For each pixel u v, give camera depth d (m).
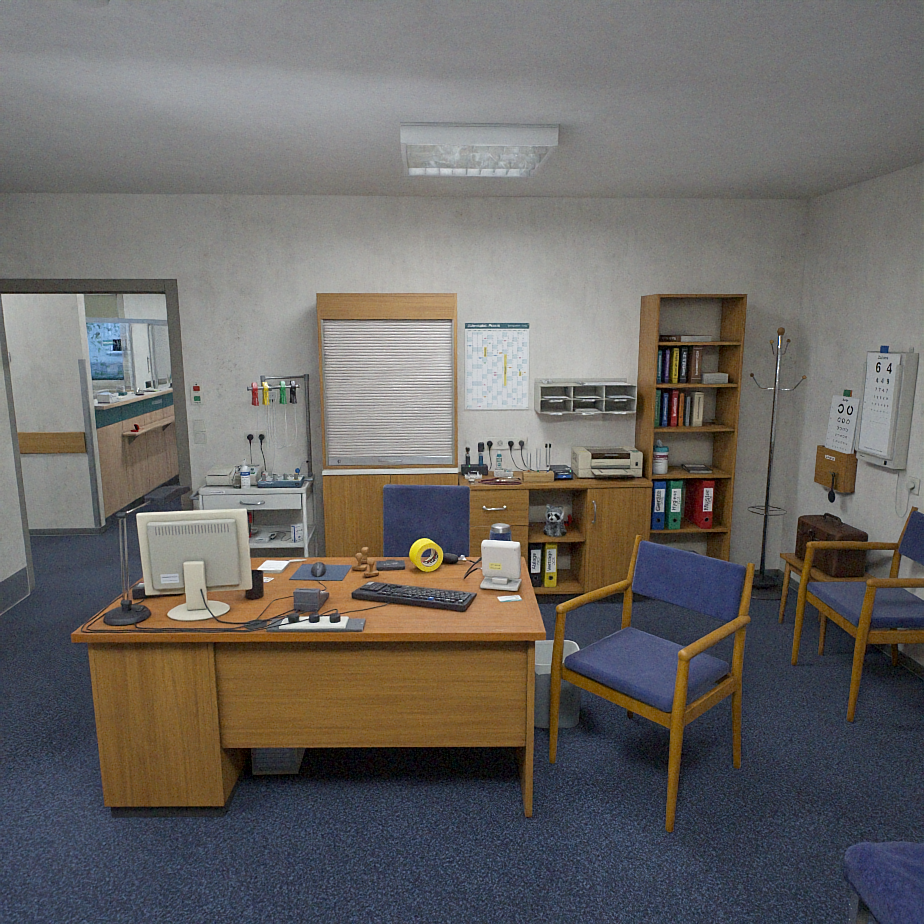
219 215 4.368
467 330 4.573
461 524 3.363
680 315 4.631
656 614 4.377
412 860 2.361
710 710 3.280
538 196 4.437
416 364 4.230
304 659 2.457
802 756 2.928
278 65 2.211
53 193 4.290
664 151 3.306
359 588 2.726
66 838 2.467
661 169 3.684
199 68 2.235
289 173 3.759
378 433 4.290
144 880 2.278
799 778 2.785
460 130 2.838
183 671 2.445
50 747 3.002
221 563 2.532
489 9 1.825
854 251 4.094
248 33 1.970
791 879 2.276
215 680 2.454
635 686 2.552
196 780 2.522
